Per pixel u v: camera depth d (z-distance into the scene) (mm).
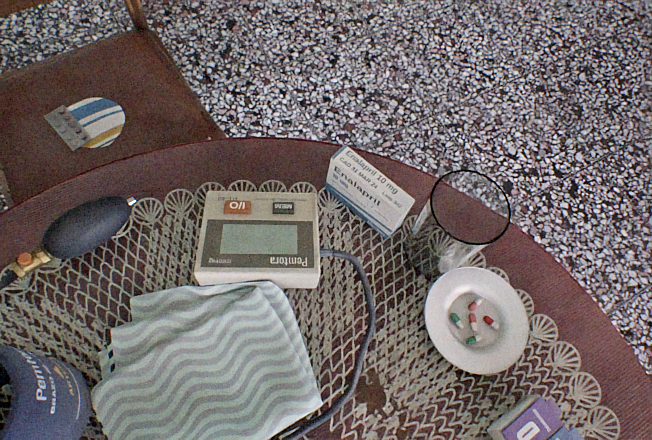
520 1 1848
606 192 1510
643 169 1565
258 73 1564
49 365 389
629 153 1587
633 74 1745
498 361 486
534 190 1485
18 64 1479
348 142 1487
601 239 1436
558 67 1720
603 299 1353
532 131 1583
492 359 486
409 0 1784
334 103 1545
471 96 1619
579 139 1590
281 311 488
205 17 1642
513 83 1664
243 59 1582
